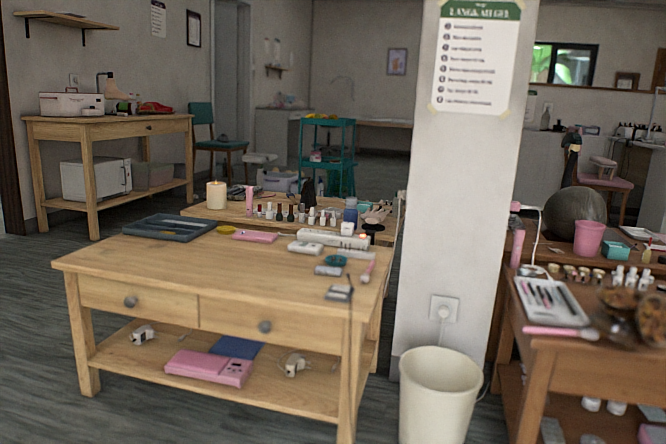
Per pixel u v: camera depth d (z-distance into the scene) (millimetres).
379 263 1307
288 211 1845
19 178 2622
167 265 1202
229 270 1193
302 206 1673
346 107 8073
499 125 1204
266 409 1311
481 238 1292
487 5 1136
